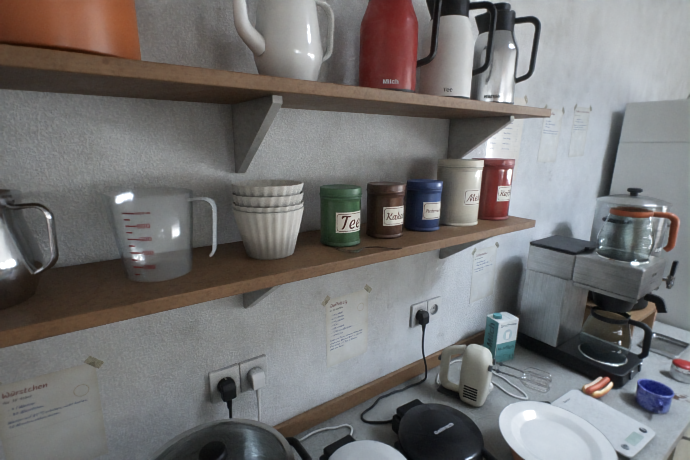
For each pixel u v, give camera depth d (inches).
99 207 25.81
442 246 33.53
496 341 52.22
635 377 50.31
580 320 56.56
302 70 24.84
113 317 19.14
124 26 18.56
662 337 60.62
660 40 75.72
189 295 21.18
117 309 19.17
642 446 37.90
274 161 32.61
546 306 53.51
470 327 56.61
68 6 16.25
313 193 35.59
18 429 25.73
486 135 40.63
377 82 29.67
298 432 39.85
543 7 50.60
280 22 23.69
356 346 43.20
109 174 25.75
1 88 21.42
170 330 30.41
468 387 43.77
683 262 64.06
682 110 61.60
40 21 15.81
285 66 24.41
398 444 36.72
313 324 38.89
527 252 62.01
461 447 33.66
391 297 44.98
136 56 19.69
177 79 18.59
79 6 16.53
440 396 46.15
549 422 37.18
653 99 80.06
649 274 44.69
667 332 62.55
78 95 23.90
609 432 39.69
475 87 38.67
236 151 29.81
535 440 34.89
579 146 64.85
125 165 26.19
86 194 25.23
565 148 62.19
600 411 42.81
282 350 37.29
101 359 27.88
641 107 66.00
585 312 61.76
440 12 30.21
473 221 38.84
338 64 34.29
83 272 24.11
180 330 30.89
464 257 51.97
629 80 71.13
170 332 30.44
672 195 64.09
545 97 55.47
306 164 34.51
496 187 40.93
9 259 18.25
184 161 28.37
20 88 21.34
